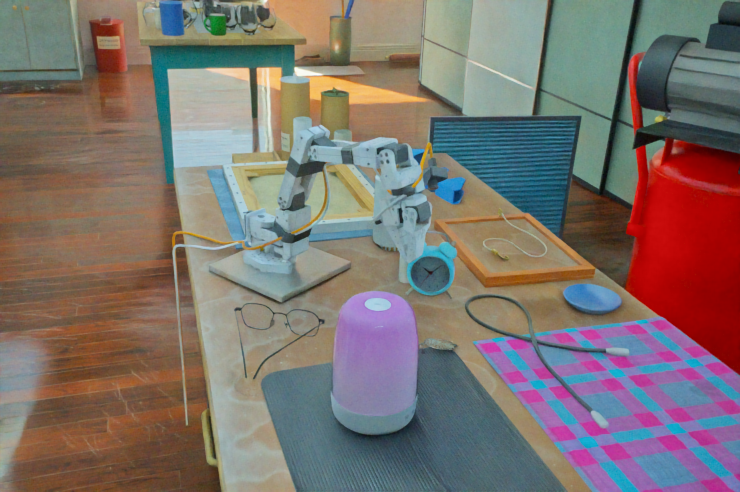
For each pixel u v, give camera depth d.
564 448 0.858
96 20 6.273
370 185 1.608
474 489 0.788
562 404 0.935
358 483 0.790
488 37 4.894
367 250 1.349
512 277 1.228
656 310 2.022
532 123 2.838
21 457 1.939
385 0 7.188
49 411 2.114
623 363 1.026
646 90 1.825
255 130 4.890
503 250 1.331
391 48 7.373
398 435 0.864
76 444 1.988
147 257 3.052
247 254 1.245
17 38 5.812
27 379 2.253
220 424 0.880
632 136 3.629
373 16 7.218
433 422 0.888
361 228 1.426
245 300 1.161
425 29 6.052
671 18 3.307
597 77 3.814
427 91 6.149
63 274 2.891
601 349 1.043
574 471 0.825
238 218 1.462
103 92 5.719
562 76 4.127
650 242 2.004
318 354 1.023
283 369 0.988
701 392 0.970
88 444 1.989
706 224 1.862
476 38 5.070
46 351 2.393
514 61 4.578
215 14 3.684
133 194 3.719
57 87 5.812
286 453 0.830
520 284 1.238
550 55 4.231
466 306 1.151
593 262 3.133
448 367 0.997
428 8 5.952
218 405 0.913
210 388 0.947
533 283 1.244
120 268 2.952
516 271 1.240
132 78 6.221
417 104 5.713
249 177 1.687
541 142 2.874
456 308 1.156
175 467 1.913
